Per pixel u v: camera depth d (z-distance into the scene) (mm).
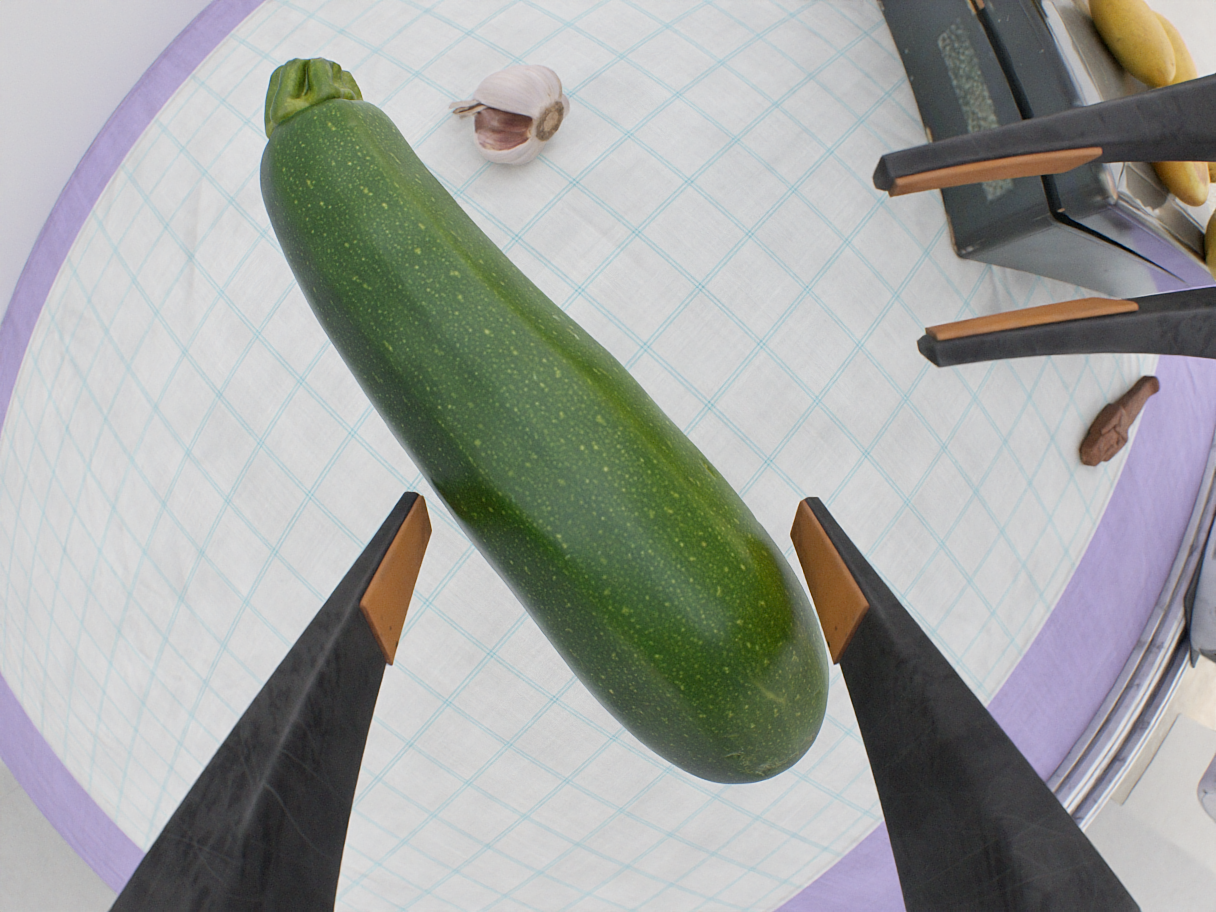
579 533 78
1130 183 132
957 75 203
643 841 278
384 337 75
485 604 254
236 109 208
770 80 244
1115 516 305
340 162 70
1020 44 144
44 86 98
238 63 202
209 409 227
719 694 80
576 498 78
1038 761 323
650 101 239
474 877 269
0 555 200
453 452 79
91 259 201
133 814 234
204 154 209
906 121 255
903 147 256
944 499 277
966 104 207
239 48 200
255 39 201
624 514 79
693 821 280
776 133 247
